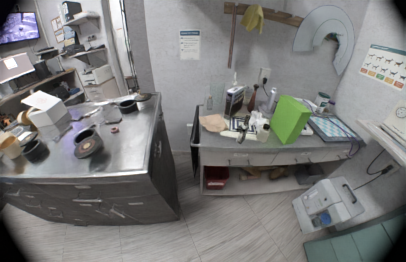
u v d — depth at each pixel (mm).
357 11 426
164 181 611
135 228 784
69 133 449
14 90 792
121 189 391
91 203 434
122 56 2670
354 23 484
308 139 597
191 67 843
